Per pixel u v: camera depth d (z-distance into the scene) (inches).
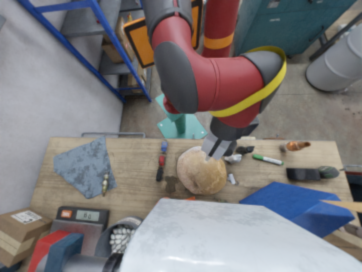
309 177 20.57
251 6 49.47
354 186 23.34
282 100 60.72
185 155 22.58
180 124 47.83
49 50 32.88
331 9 44.02
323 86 57.12
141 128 65.49
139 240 5.65
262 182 22.41
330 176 19.31
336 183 21.11
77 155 27.96
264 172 22.79
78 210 23.54
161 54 6.66
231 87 6.71
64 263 5.67
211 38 16.37
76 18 35.82
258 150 23.89
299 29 50.77
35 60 29.89
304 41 55.51
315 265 4.66
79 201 25.29
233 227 6.92
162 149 24.50
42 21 30.26
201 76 6.32
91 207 24.71
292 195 16.13
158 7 6.49
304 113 57.93
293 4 43.06
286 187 18.44
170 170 24.81
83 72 43.59
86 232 21.96
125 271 4.73
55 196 26.13
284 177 22.22
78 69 41.60
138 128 65.69
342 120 55.27
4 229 21.26
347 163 50.85
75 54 39.43
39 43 30.66
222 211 9.24
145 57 17.85
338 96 58.16
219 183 20.49
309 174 20.64
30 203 26.36
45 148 32.17
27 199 28.64
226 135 10.93
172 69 6.44
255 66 6.81
